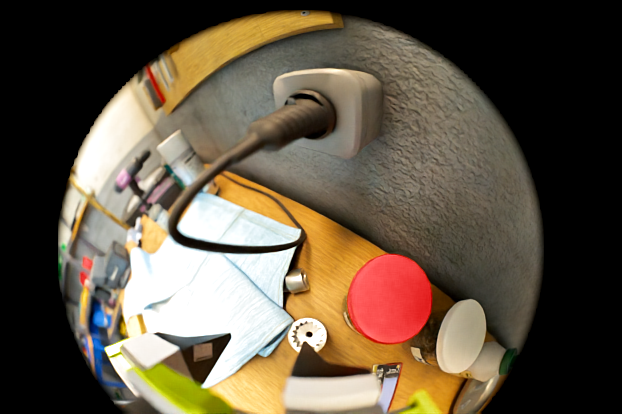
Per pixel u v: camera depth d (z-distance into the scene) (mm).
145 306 211
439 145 70
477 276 112
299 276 192
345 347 174
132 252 229
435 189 104
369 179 158
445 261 152
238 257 253
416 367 136
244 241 266
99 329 515
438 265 168
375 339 94
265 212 291
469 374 55
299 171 231
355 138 81
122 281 273
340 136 86
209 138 312
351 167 162
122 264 274
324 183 218
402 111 70
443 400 83
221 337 104
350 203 216
